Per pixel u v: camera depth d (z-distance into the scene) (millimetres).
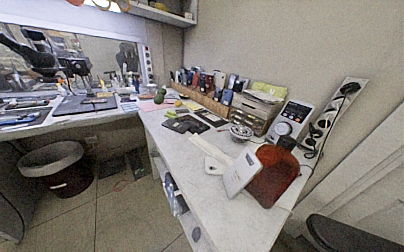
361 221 527
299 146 573
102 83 931
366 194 493
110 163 1182
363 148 429
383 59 366
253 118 585
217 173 383
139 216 858
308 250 694
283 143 234
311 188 602
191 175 376
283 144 235
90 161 1203
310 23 473
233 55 789
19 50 522
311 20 469
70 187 876
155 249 721
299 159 491
